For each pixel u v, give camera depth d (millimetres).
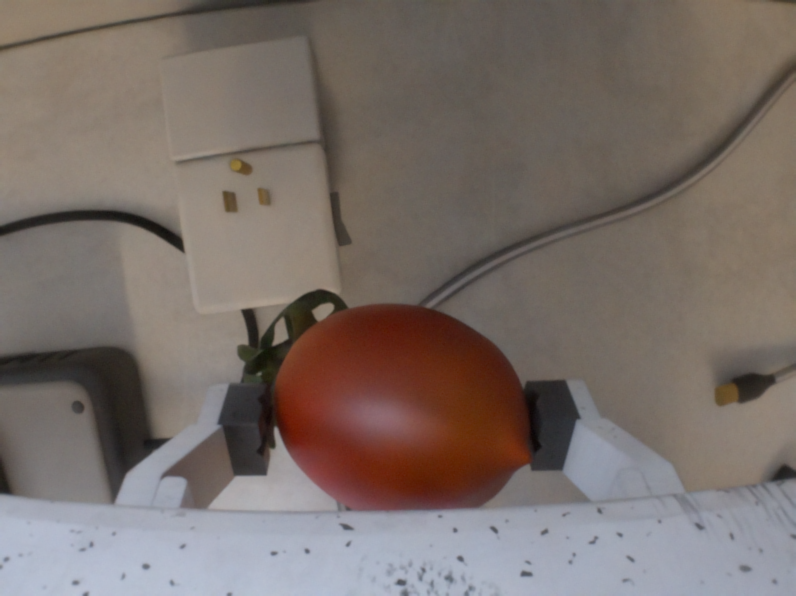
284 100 218
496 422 125
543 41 263
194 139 217
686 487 300
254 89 216
